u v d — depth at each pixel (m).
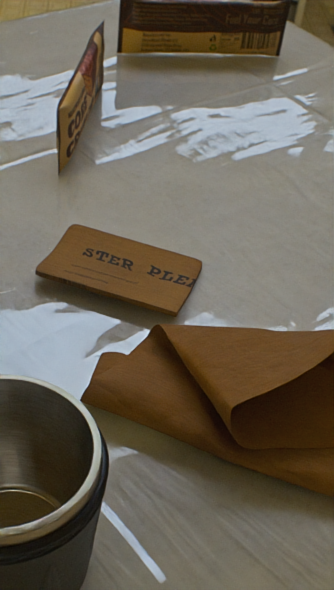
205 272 0.606
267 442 0.477
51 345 0.534
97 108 0.757
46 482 0.420
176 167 0.701
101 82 0.765
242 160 0.722
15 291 0.567
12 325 0.543
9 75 0.782
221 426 0.488
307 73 0.857
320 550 0.447
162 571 0.427
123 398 0.480
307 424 0.497
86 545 0.371
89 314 0.559
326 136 0.768
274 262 0.624
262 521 0.456
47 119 0.733
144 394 0.483
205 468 0.478
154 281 0.583
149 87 0.797
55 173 0.674
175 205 0.662
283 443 0.478
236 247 0.631
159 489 0.464
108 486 0.461
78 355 0.531
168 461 0.478
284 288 0.603
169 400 0.483
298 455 0.470
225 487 0.470
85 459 0.373
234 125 0.763
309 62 0.876
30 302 0.561
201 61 0.849
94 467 0.344
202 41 0.838
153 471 0.472
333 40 2.698
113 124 0.740
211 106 0.784
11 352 0.526
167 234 0.633
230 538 0.446
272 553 0.443
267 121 0.776
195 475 0.474
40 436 0.398
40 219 0.628
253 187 0.693
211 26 0.828
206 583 0.425
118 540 0.437
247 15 0.827
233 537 0.447
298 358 0.476
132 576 0.423
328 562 0.443
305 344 0.492
